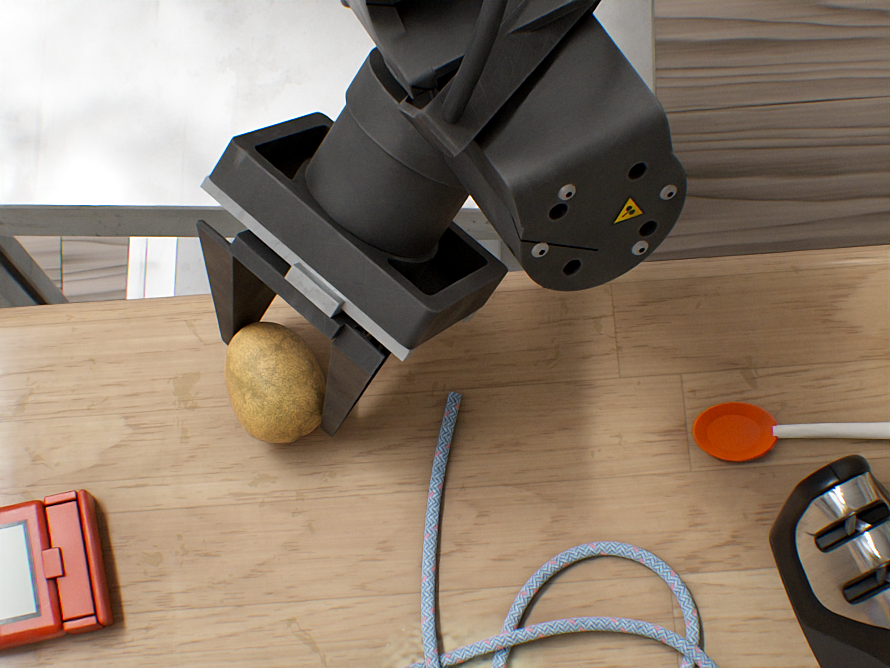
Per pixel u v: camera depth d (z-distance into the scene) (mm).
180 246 1426
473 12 563
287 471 742
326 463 743
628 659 720
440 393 749
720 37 1727
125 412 750
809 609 715
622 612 725
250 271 682
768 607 724
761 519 733
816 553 704
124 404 751
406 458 742
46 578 715
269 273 641
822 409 743
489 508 737
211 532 737
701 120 1707
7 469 745
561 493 737
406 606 728
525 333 754
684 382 748
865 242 1674
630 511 735
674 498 736
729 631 722
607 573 729
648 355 751
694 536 732
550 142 544
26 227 874
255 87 848
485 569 731
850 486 684
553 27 562
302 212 634
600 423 744
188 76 850
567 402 747
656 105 544
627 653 721
